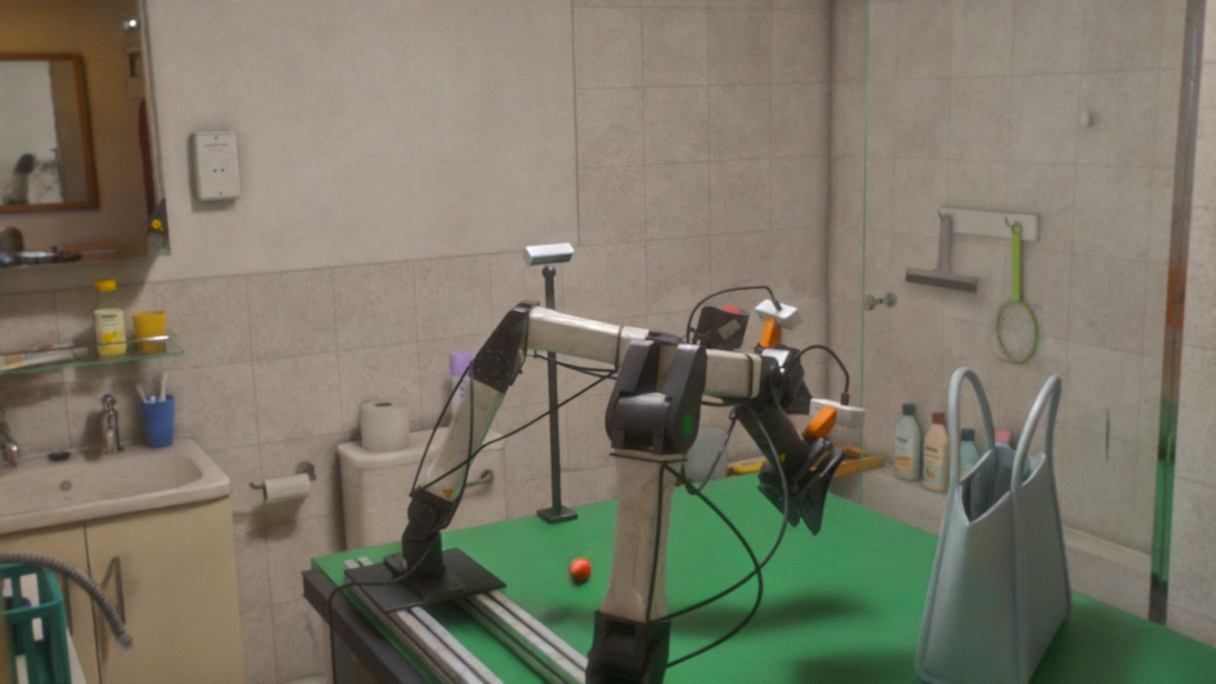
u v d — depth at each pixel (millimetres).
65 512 2417
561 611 2000
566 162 3271
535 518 2445
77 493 2717
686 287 3495
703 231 3492
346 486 3042
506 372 1904
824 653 1829
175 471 2779
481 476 3075
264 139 2907
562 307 3327
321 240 3005
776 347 1921
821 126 3621
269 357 2987
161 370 2878
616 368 1895
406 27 3020
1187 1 1841
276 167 2930
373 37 2987
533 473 3364
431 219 3124
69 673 1592
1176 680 1727
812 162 3626
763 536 2315
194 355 2906
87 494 2726
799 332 3700
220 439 2964
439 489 1968
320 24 2926
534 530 2378
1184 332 1883
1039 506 1766
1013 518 1681
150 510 2504
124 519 2484
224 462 2977
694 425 1471
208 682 2613
